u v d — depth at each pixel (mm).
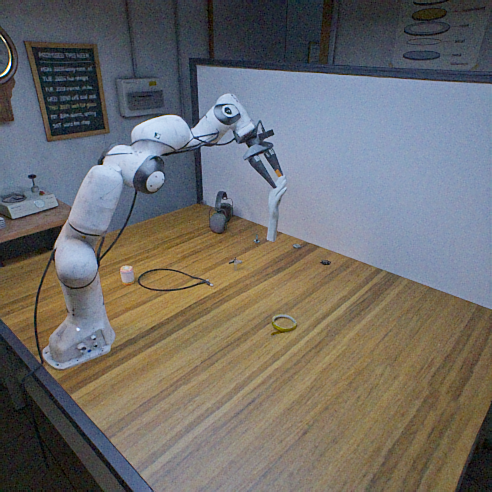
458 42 1939
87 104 2491
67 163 2524
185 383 1193
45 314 1483
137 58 2644
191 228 2198
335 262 1877
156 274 1752
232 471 949
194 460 972
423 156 1540
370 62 2254
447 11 1932
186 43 2879
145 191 1170
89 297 1229
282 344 1354
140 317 1476
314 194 1942
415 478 944
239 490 909
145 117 2824
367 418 1091
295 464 967
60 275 1105
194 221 2287
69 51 2321
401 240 1717
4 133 2218
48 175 2462
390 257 1779
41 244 2549
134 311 1508
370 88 1590
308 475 943
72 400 1133
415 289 1679
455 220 1539
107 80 2544
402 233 1703
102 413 1091
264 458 980
